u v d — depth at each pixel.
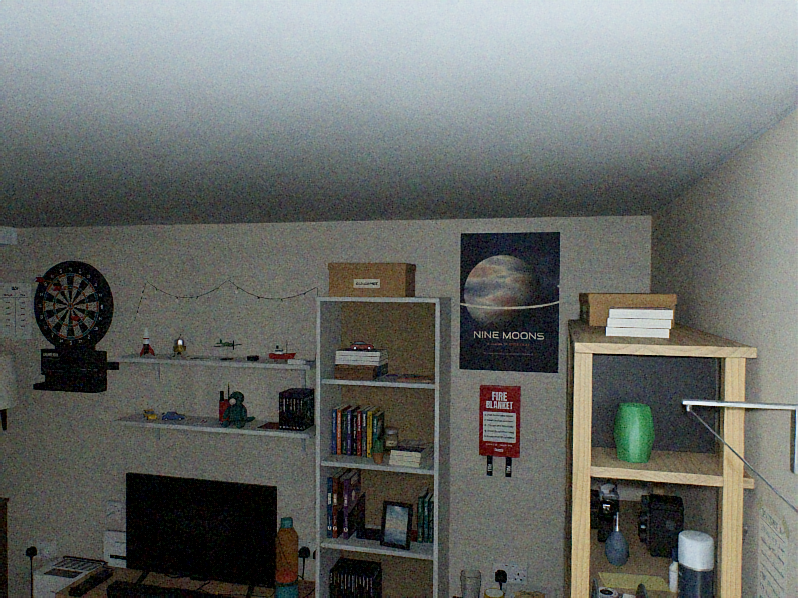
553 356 2.648
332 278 2.582
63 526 3.293
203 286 3.058
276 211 2.496
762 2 0.638
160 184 1.836
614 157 1.408
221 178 1.724
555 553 2.665
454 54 0.787
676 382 1.329
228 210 2.473
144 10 0.666
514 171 1.588
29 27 0.713
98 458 3.230
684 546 1.235
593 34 0.722
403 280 2.523
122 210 2.498
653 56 0.789
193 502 2.734
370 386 2.824
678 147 1.302
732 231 1.347
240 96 0.970
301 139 1.254
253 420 2.992
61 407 3.280
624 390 1.351
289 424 2.784
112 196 2.097
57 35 0.735
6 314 3.354
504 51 0.776
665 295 1.695
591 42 0.745
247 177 1.705
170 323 3.108
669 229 2.126
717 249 1.474
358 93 0.950
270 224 2.963
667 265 2.156
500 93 0.945
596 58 0.798
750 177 1.224
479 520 2.743
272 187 1.878
